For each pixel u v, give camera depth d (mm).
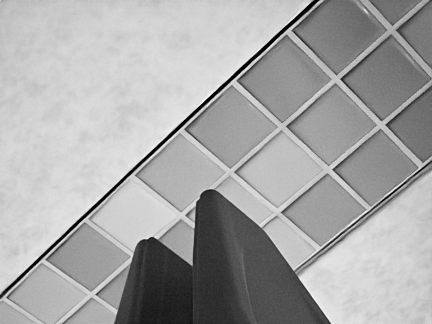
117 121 288
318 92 284
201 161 298
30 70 276
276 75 279
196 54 274
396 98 285
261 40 272
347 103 286
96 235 315
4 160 295
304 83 281
